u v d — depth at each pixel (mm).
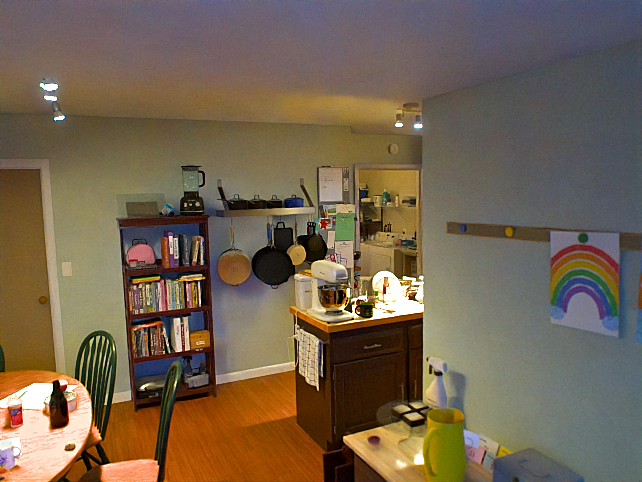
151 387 4122
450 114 1865
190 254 4353
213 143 4492
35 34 1081
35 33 1074
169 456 3378
